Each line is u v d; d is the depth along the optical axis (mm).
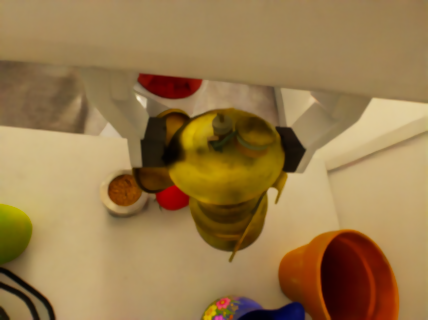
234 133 88
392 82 73
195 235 373
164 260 343
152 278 329
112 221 339
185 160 94
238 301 280
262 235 412
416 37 65
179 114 138
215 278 358
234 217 121
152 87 625
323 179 512
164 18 56
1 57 59
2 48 57
